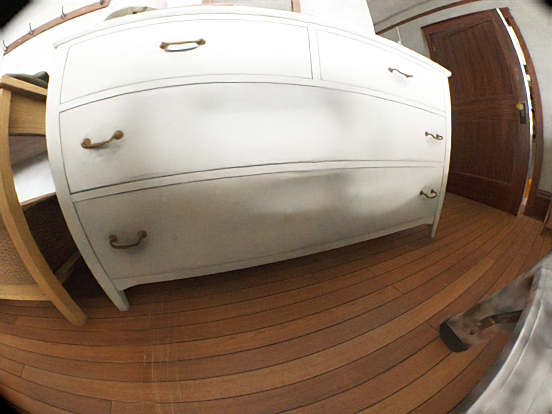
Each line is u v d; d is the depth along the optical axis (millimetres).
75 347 238
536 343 53
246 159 404
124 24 171
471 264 555
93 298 437
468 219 970
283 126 403
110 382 188
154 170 345
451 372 213
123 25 171
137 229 372
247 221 458
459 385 174
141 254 393
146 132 311
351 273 609
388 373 257
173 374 258
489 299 218
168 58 260
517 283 171
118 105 265
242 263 497
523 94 573
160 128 319
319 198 501
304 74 367
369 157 509
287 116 397
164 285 555
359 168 511
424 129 548
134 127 298
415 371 245
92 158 283
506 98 732
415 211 671
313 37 328
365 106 447
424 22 980
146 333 356
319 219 525
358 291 521
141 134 309
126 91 259
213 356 322
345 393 230
